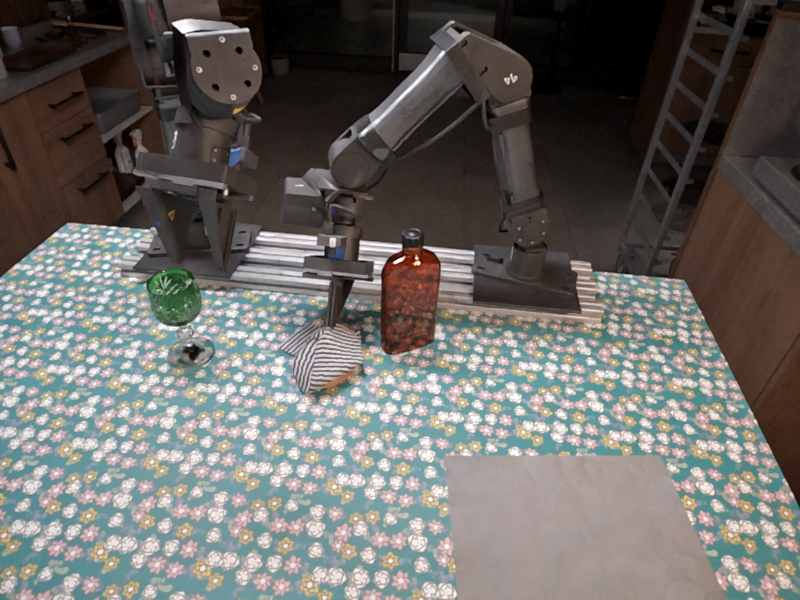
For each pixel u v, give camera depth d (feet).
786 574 1.924
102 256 3.447
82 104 7.783
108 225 8.688
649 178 11.754
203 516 2.047
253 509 2.078
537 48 21.620
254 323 2.965
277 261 3.318
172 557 1.915
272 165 11.658
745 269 4.681
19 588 1.803
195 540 1.969
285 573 1.886
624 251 8.148
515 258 3.077
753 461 2.323
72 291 3.143
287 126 13.591
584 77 17.467
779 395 4.238
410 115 2.386
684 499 2.166
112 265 3.369
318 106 14.912
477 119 14.449
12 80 6.478
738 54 10.741
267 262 3.333
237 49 1.523
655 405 2.571
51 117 7.178
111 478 2.162
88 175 8.071
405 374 2.689
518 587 1.870
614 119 14.863
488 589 1.862
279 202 10.300
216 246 1.790
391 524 2.048
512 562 1.941
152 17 1.634
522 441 2.380
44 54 7.446
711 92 5.762
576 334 2.974
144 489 2.129
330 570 1.900
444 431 2.412
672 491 2.194
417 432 2.403
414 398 2.564
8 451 2.244
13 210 6.664
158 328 2.906
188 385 2.583
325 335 2.629
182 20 1.468
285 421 2.429
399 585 1.866
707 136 6.505
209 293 3.169
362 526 2.038
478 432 2.413
